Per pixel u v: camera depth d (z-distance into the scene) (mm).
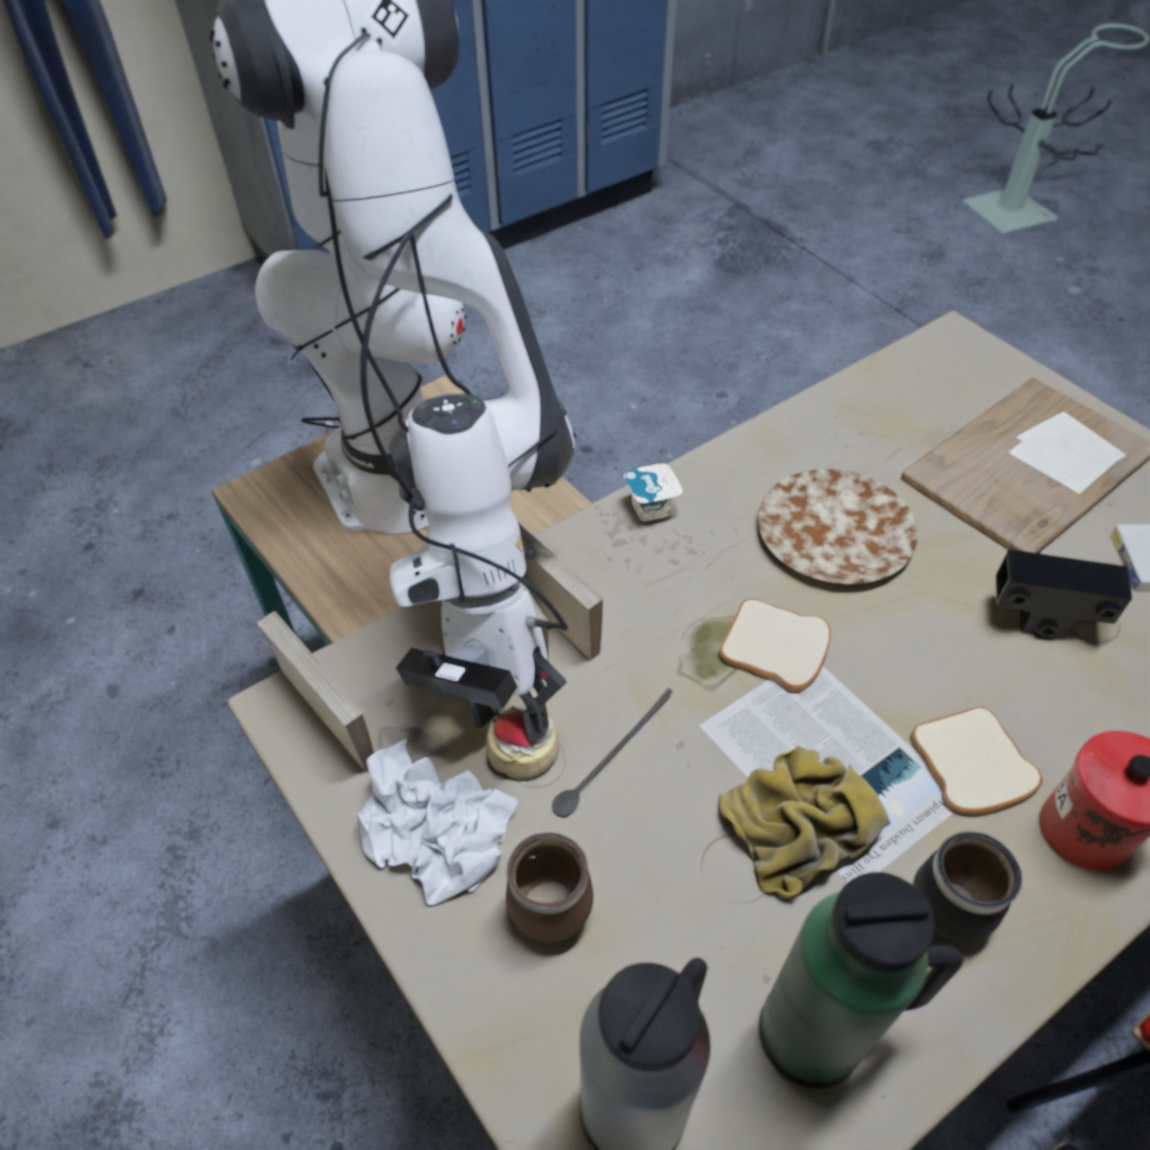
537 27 2548
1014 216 3067
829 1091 891
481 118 2633
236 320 2836
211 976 1692
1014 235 3012
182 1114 1561
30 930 1749
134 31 2456
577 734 1124
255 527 1427
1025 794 1052
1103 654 1176
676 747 1111
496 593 971
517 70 2596
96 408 2613
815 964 723
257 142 2432
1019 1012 929
